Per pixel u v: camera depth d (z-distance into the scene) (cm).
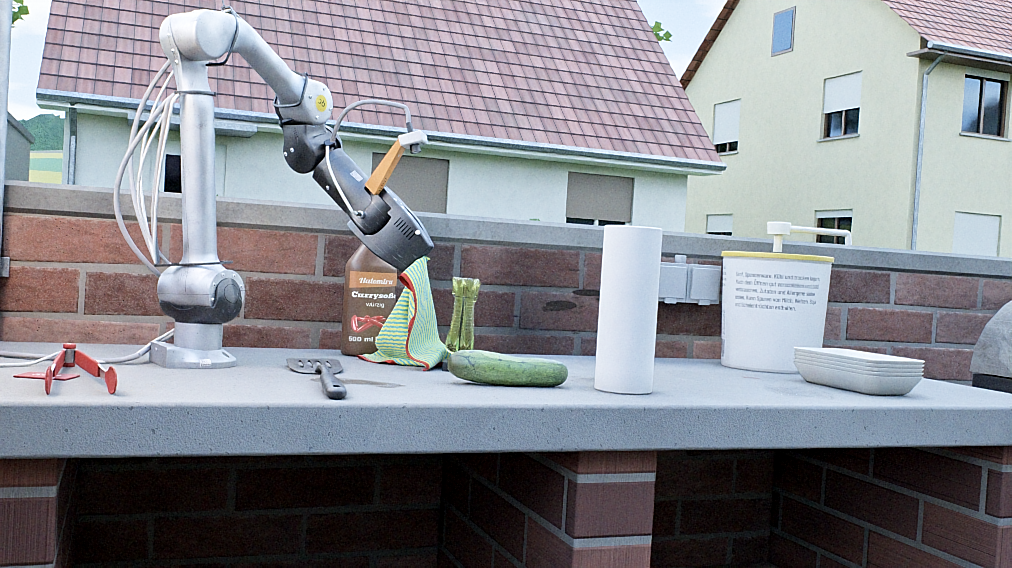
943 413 142.5
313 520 171.1
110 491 159.2
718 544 201.0
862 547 178.9
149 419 103.9
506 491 148.3
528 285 183.5
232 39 135.5
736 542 202.4
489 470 155.6
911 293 215.8
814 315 177.3
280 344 167.8
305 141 151.1
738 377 165.1
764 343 176.7
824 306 179.6
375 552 175.6
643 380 134.4
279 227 166.6
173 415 104.7
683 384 150.0
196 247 135.3
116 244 157.9
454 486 171.6
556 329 185.9
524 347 183.9
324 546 172.0
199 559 164.9
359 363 151.5
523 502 141.9
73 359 127.3
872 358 162.4
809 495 193.3
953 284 219.9
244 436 107.5
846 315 210.1
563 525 128.7
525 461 141.9
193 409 105.4
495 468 153.2
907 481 169.4
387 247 150.5
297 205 167.4
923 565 165.1
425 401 116.3
